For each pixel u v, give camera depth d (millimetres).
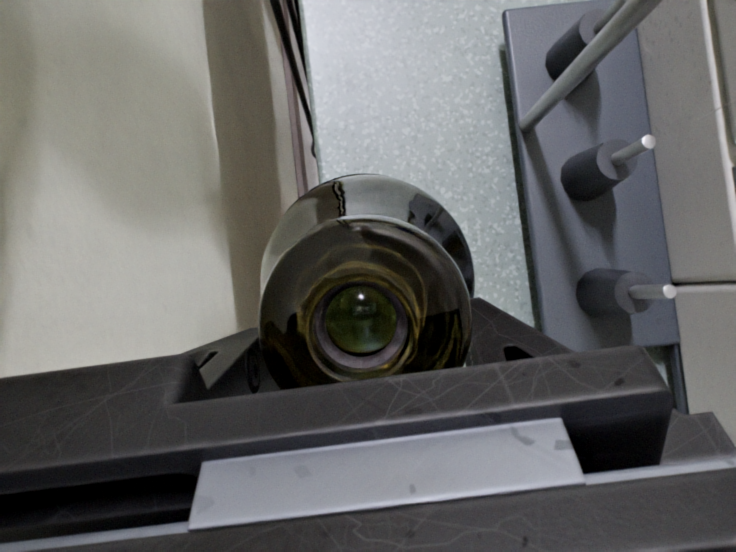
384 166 381
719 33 287
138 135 259
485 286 379
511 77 358
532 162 355
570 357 68
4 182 154
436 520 54
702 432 86
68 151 192
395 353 100
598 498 53
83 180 200
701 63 302
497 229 381
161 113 296
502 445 62
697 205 320
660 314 352
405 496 59
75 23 208
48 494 73
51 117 183
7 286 150
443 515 54
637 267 353
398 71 384
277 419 66
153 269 258
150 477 72
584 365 67
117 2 252
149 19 295
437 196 381
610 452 68
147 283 249
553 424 64
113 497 73
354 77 383
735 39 275
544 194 354
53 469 66
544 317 351
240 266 451
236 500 61
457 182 382
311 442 65
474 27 386
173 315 278
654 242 354
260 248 555
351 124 382
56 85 189
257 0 765
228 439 65
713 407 327
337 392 68
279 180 775
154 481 73
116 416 70
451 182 381
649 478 54
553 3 388
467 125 383
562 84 281
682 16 314
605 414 64
